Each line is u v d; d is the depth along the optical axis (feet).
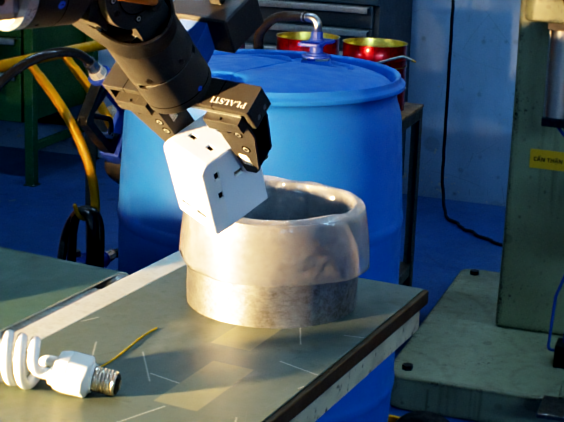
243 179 3.510
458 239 14.645
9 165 17.428
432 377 9.868
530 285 10.810
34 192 16.059
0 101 16.208
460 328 10.950
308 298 4.677
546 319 10.825
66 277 5.211
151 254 7.047
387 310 4.907
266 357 4.400
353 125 6.830
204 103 3.222
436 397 9.818
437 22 15.884
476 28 15.727
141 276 5.209
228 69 7.214
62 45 16.852
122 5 2.892
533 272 10.776
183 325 4.675
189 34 3.282
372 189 7.000
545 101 9.849
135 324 4.666
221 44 3.290
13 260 5.402
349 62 7.936
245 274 4.638
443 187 15.633
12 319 4.708
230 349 4.461
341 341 4.572
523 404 9.579
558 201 10.565
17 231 14.358
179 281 5.163
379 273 7.195
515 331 10.908
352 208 4.800
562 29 9.651
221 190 3.465
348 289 4.817
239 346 4.492
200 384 4.150
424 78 16.122
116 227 14.657
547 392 9.614
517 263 10.809
